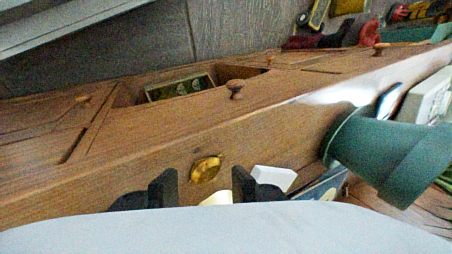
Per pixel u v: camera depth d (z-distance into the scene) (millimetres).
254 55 938
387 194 203
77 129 252
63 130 270
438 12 1528
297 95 193
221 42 937
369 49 610
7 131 308
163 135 146
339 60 470
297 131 222
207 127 150
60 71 675
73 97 523
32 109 445
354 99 259
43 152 199
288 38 1150
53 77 673
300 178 305
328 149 282
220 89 373
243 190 78
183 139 140
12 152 210
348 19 1298
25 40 503
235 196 100
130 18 702
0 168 178
